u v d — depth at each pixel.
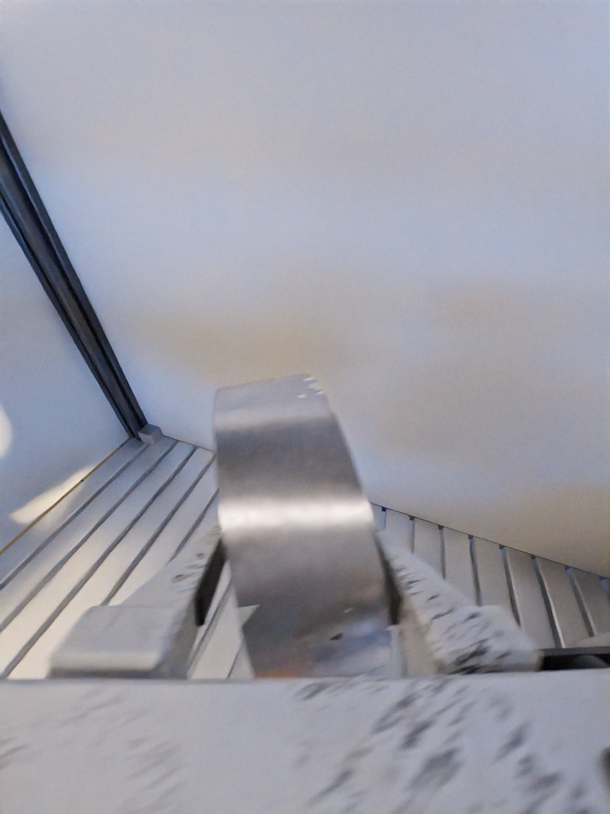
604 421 0.241
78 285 0.339
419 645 0.058
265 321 0.291
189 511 0.413
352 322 0.260
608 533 0.321
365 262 0.224
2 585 0.331
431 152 0.171
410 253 0.210
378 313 0.247
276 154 0.198
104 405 0.449
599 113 0.141
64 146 0.242
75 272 0.333
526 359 0.230
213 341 0.332
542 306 0.203
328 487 0.076
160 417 0.487
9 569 0.339
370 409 0.320
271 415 0.090
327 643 0.072
